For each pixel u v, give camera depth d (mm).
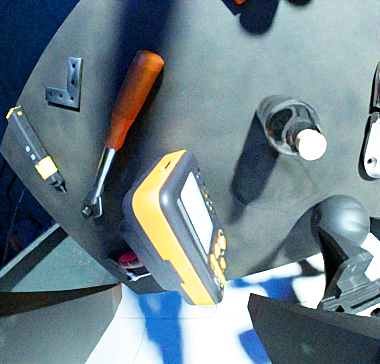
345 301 96
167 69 170
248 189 224
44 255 509
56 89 191
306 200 216
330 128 169
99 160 240
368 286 101
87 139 227
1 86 1216
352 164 181
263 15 129
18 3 816
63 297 50
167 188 135
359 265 98
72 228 337
